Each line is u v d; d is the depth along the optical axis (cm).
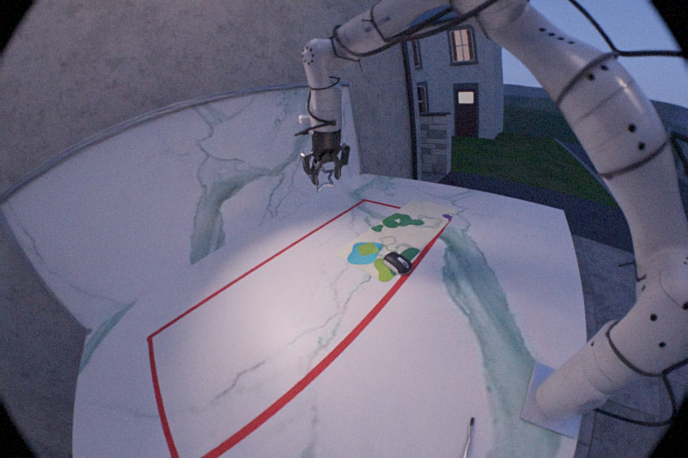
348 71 138.5
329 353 41.0
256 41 85.6
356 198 112.1
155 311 56.2
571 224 168.5
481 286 48.0
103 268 50.3
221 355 41.9
